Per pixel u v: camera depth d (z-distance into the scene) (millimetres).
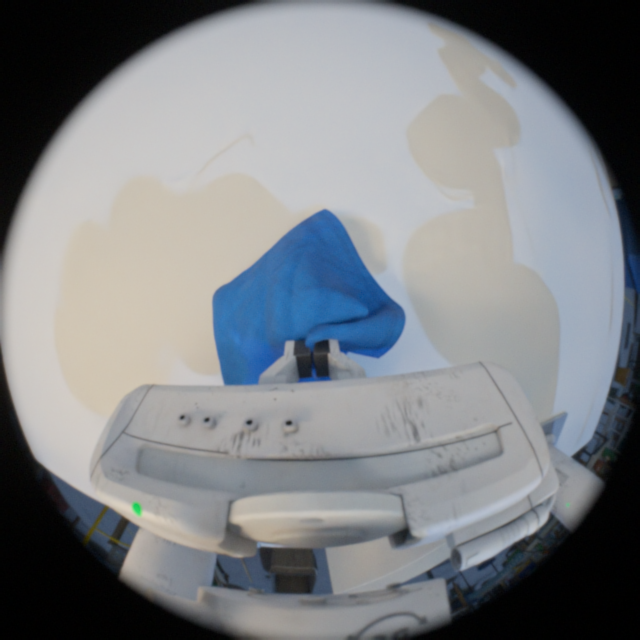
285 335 165
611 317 311
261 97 190
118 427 80
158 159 188
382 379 109
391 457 78
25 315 180
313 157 209
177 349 221
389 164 217
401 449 80
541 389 287
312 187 213
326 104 199
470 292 246
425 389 100
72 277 192
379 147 213
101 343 209
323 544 65
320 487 70
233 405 99
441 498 58
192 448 79
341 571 180
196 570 130
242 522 55
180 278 212
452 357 254
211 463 77
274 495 55
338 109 201
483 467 64
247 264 218
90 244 191
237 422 91
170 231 204
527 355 271
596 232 269
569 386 304
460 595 1640
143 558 106
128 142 176
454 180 225
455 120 213
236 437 85
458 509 54
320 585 1509
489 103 211
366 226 224
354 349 166
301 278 161
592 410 350
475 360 259
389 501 57
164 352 220
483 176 228
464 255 239
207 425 87
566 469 207
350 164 213
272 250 185
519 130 221
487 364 108
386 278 233
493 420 80
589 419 354
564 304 271
